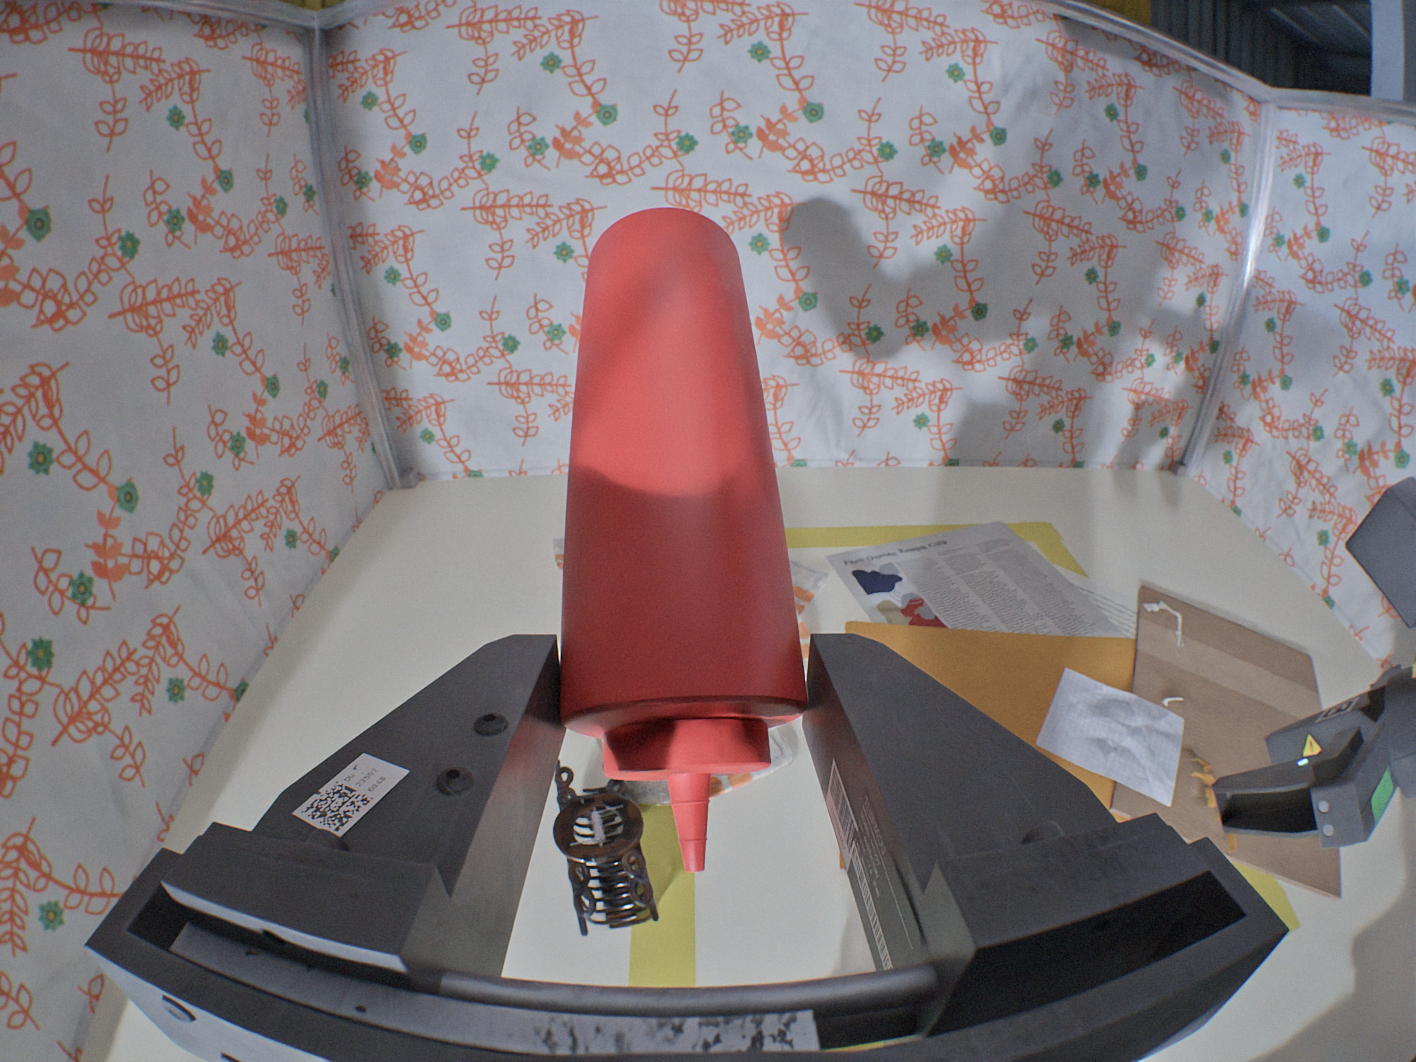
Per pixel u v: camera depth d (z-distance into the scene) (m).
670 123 0.457
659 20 0.396
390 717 0.088
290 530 0.459
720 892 0.279
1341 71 1.489
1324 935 0.172
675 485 0.120
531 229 0.510
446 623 0.458
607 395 0.137
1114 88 0.405
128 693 0.251
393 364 0.581
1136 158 0.448
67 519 0.210
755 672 0.106
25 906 0.121
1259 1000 0.161
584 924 0.236
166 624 0.297
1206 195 0.458
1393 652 0.320
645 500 0.119
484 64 0.408
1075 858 0.052
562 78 0.424
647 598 0.109
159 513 0.294
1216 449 0.615
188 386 0.317
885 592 0.485
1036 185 0.481
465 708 0.093
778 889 0.279
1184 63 0.369
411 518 0.597
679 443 0.126
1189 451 0.656
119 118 0.185
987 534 0.554
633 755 0.107
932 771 0.079
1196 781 0.290
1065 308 0.558
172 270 0.280
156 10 0.170
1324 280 0.379
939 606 0.468
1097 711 0.359
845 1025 0.053
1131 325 0.564
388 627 0.452
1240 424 0.563
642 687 0.102
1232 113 0.390
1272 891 0.213
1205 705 0.345
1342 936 0.165
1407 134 0.196
